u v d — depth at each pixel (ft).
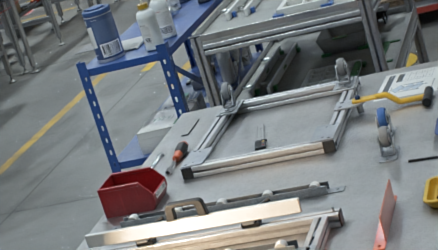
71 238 16.993
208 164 9.207
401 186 7.827
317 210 7.859
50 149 22.157
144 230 7.769
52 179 20.189
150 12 13.405
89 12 13.517
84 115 23.953
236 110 10.396
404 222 7.243
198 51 13.304
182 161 9.792
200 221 7.640
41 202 19.100
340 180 8.274
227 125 10.375
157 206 8.887
